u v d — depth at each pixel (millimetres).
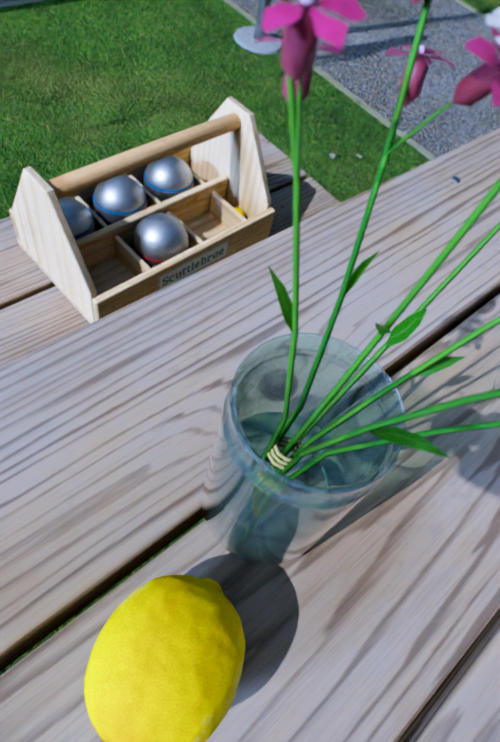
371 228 429
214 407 314
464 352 375
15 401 293
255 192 746
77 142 1502
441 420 340
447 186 481
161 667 186
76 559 255
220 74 1835
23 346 627
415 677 255
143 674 184
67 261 598
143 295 662
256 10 2156
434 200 466
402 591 276
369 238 421
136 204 697
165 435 299
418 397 346
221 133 679
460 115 2005
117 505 273
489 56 116
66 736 218
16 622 237
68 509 267
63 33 1791
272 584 266
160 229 658
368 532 290
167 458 292
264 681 242
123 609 208
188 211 758
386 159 153
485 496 316
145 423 300
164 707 181
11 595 242
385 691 249
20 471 273
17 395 295
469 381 361
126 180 693
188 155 809
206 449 299
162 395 312
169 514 275
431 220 449
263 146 927
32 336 637
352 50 2124
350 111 1863
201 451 297
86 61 1727
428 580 282
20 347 626
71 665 232
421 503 306
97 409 299
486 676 261
